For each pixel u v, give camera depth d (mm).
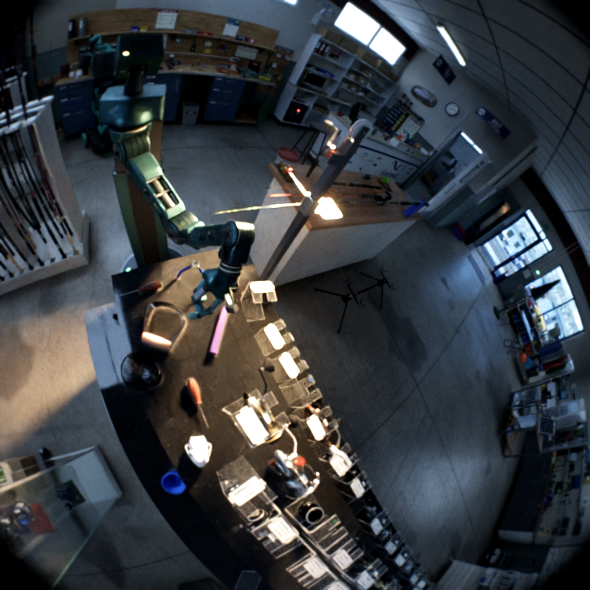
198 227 564
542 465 1880
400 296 2721
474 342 3209
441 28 1261
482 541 1302
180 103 2638
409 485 1557
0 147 333
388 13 1807
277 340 735
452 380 2494
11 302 841
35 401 725
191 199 2039
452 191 3545
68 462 495
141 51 245
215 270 521
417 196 5046
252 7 1506
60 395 861
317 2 1614
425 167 4067
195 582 543
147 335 524
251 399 468
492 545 1263
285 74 2927
